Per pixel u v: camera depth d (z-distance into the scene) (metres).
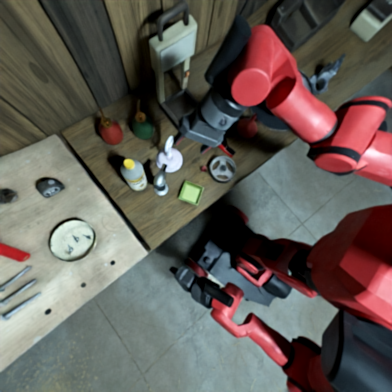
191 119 0.517
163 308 1.621
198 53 1.064
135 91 0.982
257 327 0.665
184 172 0.933
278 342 0.654
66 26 0.661
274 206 1.899
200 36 0.995
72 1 0.640
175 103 0.980
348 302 0.460
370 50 1.166
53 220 0.829
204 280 0.757
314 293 0.781
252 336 0.666
